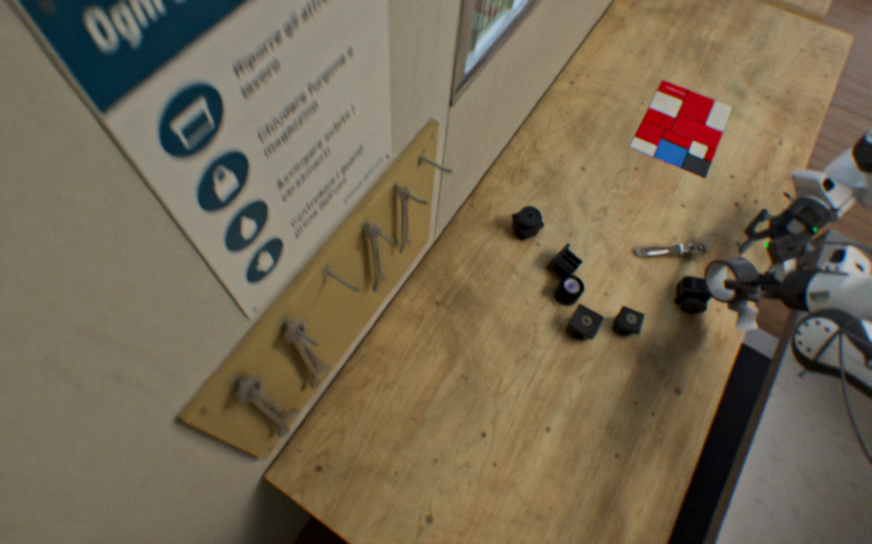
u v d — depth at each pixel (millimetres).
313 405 1048
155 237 400
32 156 283
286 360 738
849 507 1135
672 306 1161
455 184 1125
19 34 247
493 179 1314
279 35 399
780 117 1434
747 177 1335
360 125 592
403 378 1071
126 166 342
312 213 601
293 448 1003
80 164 311
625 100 1451
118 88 304
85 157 312
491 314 1142
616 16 1618
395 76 612
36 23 248
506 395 1060
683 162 1352
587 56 1531
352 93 540
